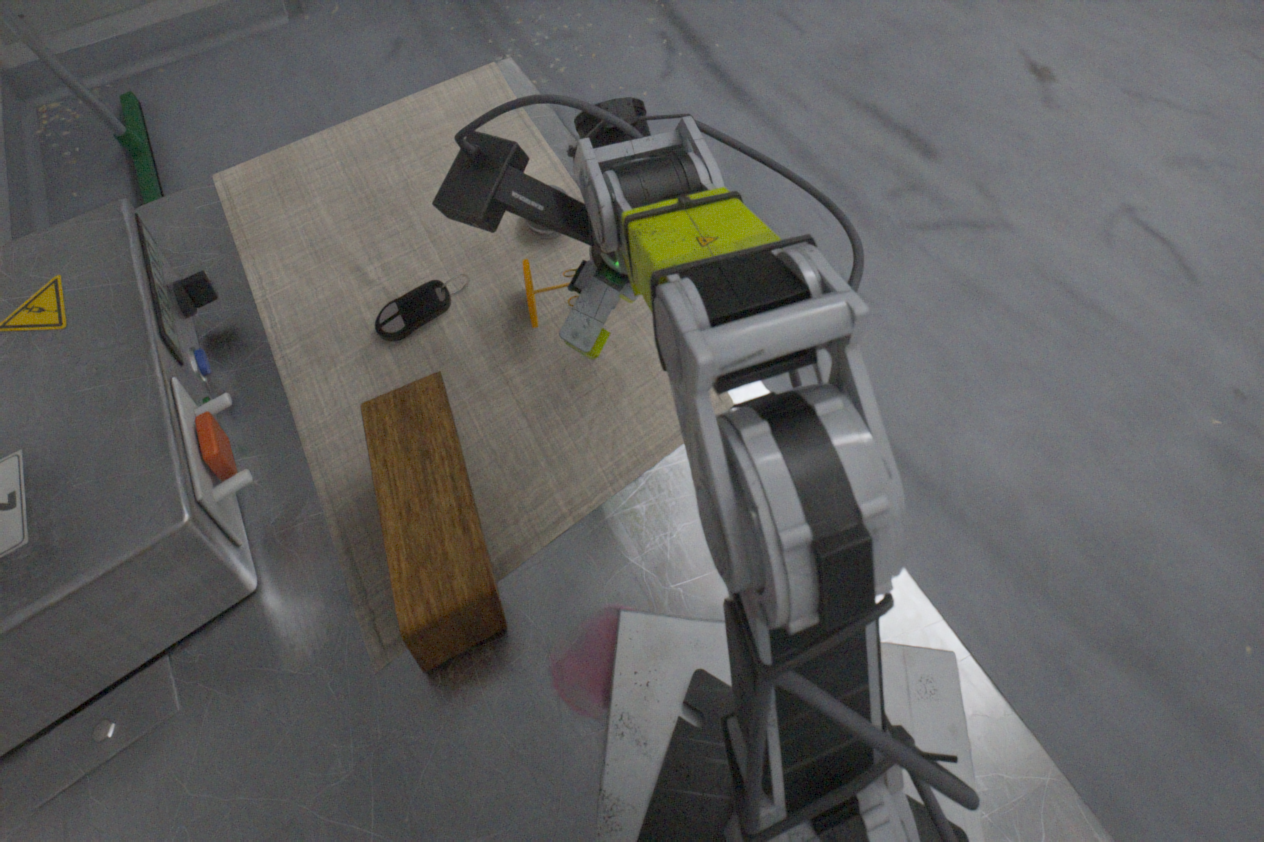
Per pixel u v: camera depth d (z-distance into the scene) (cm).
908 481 142.0
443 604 47.3
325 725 50.6
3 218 157.7
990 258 179.1
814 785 35.4
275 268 75.0
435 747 50.0
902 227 184.4
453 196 59.9
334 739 50.1
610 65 221.9
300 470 61.9
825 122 209.1
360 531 58.8
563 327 60.4
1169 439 150.0
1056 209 190.7
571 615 55.6
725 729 37.9
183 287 66.8
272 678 52.2
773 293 34.9
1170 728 117.5
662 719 50.5
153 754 49.2
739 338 31.8
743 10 243.9
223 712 50.8
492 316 72.3
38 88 200.2
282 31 226.2
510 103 54.9
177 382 53.3
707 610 56.2
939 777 30.4
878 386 155.1
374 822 47.4
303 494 60.6
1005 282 174.5
